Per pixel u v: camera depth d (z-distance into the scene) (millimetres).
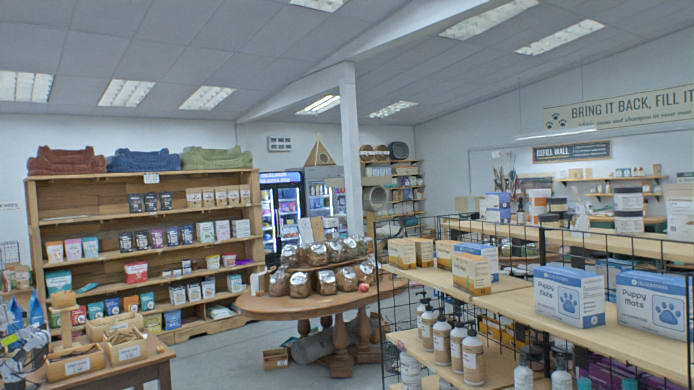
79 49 5128
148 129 8021
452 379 1586
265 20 5060
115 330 3223
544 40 7054
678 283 1005
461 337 1610
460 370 1618
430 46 6538
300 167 9131
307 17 5129
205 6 4586
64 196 5053
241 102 7925
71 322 4931
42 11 4267
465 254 1566
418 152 12037
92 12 4404
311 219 4694
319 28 5448
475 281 1448
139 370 2993
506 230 1779
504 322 5444
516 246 1666
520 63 7938
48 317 4963
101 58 5435
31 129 6986
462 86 8896
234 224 5946
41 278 4620
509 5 5683
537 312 1248
